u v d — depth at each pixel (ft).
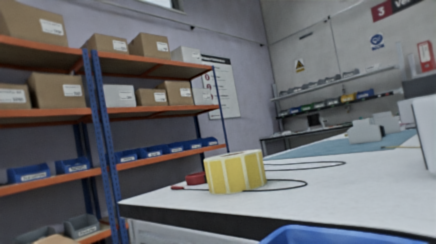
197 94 8.531
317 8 12.650
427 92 3.915
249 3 14.043
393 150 1.754
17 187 4.794
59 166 5.768
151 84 8.824
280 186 1.260
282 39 13.837
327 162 1.746
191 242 1.221
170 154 7.195
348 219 0.702
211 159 1.347
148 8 9.233
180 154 7.437
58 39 5.751
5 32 5.354
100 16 7.913
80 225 6.202
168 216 1.263
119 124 7.805
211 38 11.392
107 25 8.027
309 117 11.493
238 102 12.052
